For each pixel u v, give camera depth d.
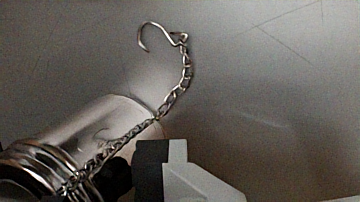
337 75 0.094
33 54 0.133
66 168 0.076
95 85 0.126
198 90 0.112
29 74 0.138
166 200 0.080
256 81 0.104
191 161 0.122
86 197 0.075
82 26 0.120
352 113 0.096
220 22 0.102
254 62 0.103
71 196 0.072
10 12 0.131
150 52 0.114
